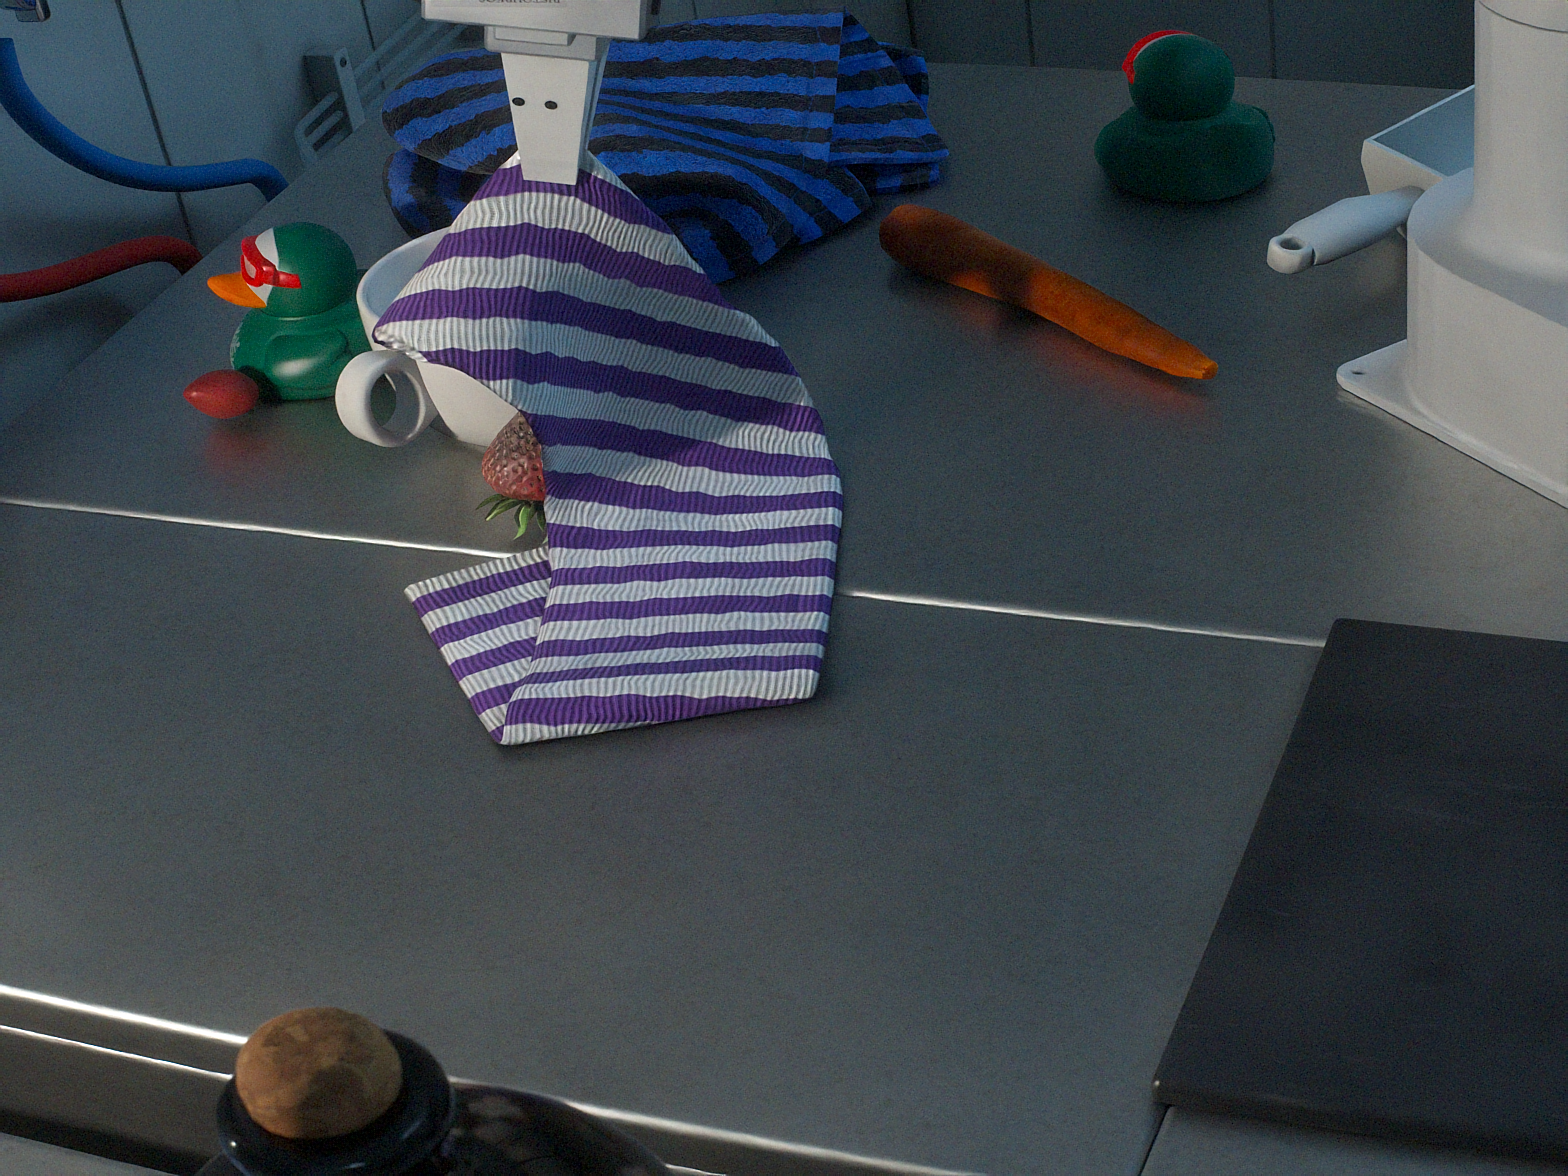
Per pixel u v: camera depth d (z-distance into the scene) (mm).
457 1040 697
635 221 836
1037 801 755
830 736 792
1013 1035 675
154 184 1178
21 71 1138
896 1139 649
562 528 886
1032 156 1119
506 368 824
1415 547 840
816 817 760
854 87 1122
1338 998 658
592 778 788
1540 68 796
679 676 804
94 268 1142
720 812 767
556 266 828
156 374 1042
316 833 780
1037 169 1107
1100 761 767
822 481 909
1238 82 1163
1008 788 761
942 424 938
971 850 740
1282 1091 633
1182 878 719
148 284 1255
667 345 878
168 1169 772
